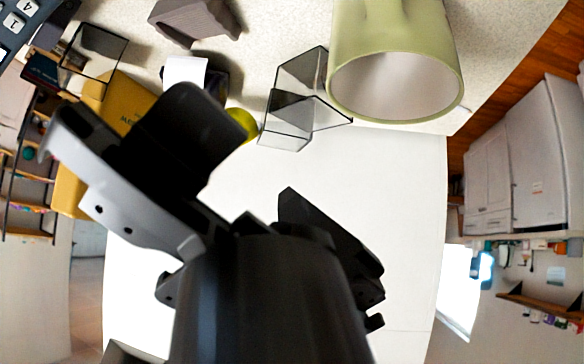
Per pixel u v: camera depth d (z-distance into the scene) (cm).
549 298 115.0
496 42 20.0
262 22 25.3
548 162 92.5
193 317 5.1
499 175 144.3
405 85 20.6
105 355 8.3
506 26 17.3
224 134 7.7
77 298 354.3
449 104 16.3
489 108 142.4
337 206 50.3
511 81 108.6
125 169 6.6
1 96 104.7
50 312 176.8
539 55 80.9
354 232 48.7
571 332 74.9
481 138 183.1
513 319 151.1
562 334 89.2
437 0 13.3
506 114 134.8
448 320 287.9
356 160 51.6
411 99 20.1
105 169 5.5
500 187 142.0
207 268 6.2
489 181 158.2
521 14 15.0
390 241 47.0
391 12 11.0
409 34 11.8
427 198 47.3
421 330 41.9
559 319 89.4
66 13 17.0
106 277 56.9
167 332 50.8
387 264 46.2
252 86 39.9
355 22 13.7
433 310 42.3
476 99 31.6
